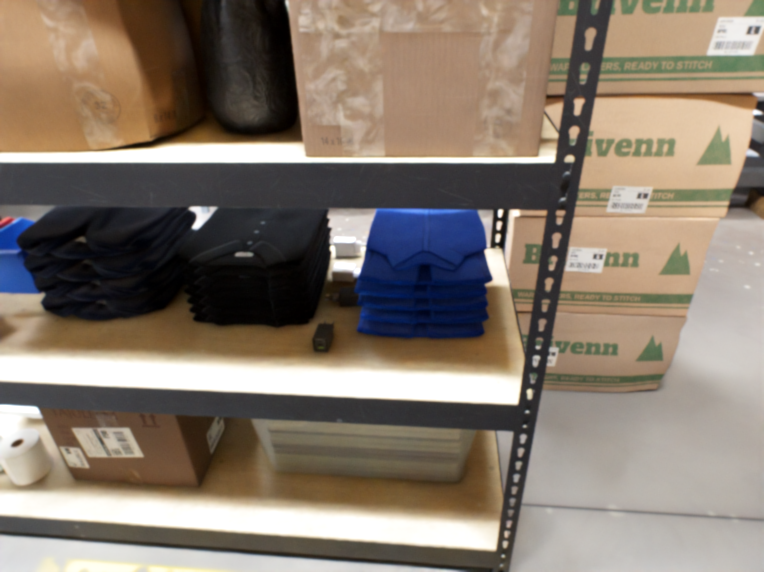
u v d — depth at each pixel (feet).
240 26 2.444
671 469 4.827
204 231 3.931
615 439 5.145
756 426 5.228
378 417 3.242
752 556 4.115
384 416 3.232
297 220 4.052
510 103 2.238
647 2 3.688
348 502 4.267
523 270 4.976
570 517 4.449
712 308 6.963
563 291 5.043
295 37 2.179
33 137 2.601
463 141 2.344
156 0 2.514
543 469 4.872
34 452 4.454
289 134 2.800
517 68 2.161
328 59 2.213
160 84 2.578
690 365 6.024
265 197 2.512
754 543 4.204
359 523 4.105
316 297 4.021
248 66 2.526
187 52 2.835
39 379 3.402
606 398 5.621
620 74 3.960
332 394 3.200
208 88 2.694
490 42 2.119
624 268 4.829
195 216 4.518
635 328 5.200
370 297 3.621
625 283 4.911
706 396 5.600
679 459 4.919
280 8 2.542
